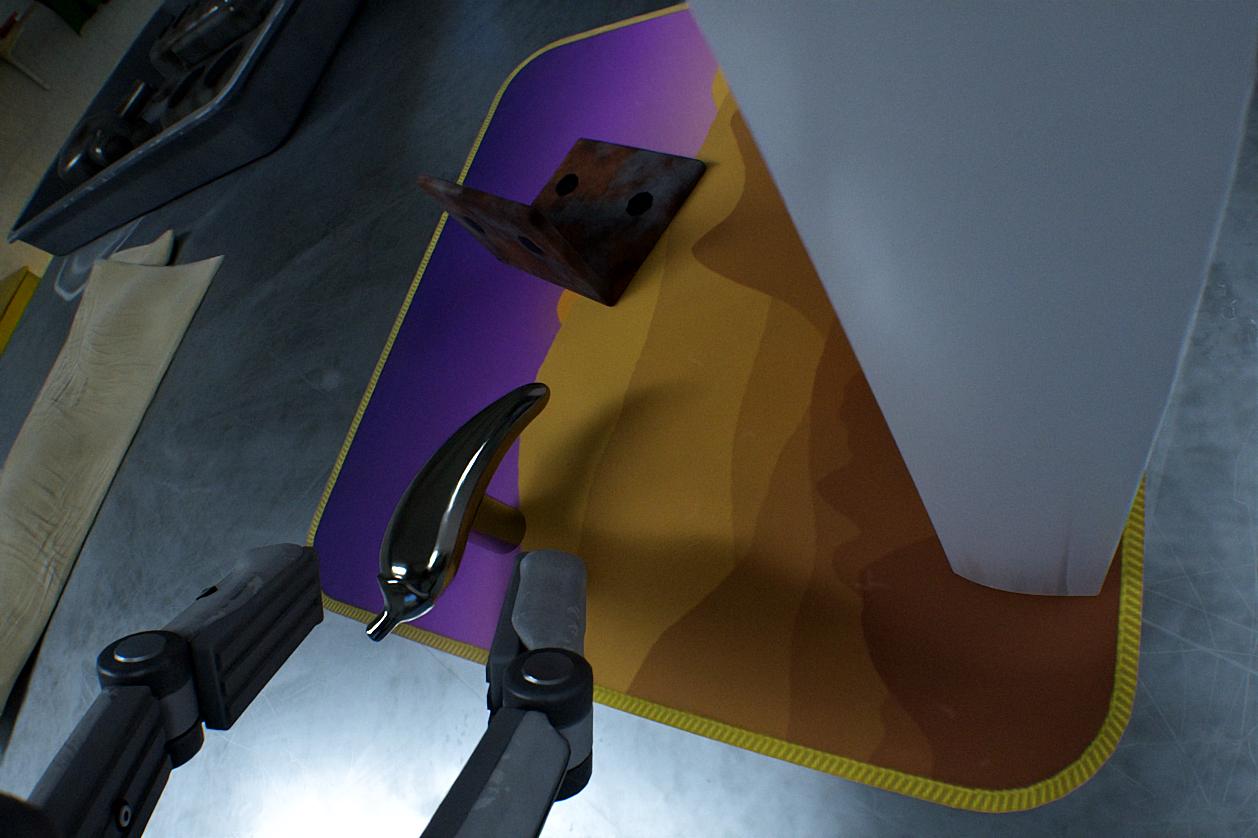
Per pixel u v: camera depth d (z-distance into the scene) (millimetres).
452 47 326
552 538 167
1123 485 66
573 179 217
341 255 287
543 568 119
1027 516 79
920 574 124
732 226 183
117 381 338
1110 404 52
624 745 141
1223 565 105
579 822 138
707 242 185
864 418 143
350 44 402
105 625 260
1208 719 97
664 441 164
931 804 111
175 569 250
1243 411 112
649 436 167
